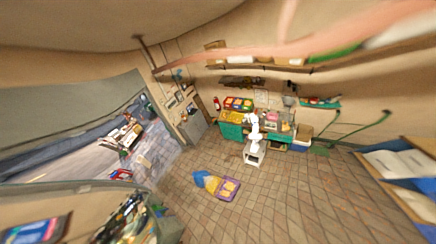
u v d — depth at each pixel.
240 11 1.434
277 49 0.586
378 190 1.719
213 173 2.752
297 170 2.083
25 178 4.684
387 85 1.417
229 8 1.355
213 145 3.401
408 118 1.596
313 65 1.193
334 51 1.136
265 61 1.584
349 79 1.447
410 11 0.420
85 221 1.661
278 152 2.627
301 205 1.671
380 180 1.713
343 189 1.738
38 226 1.296
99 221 1.775
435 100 1.433
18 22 0.790
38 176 4.565
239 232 1.624
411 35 0.990
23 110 1.179
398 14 0.426
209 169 2.863
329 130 2.075
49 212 1.430
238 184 2.155
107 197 1.739
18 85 1.152
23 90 1.166
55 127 1.276
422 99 1.446
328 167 1.959
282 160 2.425
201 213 1.985
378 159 1.796
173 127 3.016
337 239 1.469
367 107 1.609
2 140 1.165
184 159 3.280
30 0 0.623
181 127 3.006
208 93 3.360
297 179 1.952
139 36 1.104
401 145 1.686
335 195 1.700
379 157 1.791
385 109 1.526
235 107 2.833
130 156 3.952
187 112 3.390
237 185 2.144
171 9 0.808
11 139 1.182
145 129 5.111
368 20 0.439
